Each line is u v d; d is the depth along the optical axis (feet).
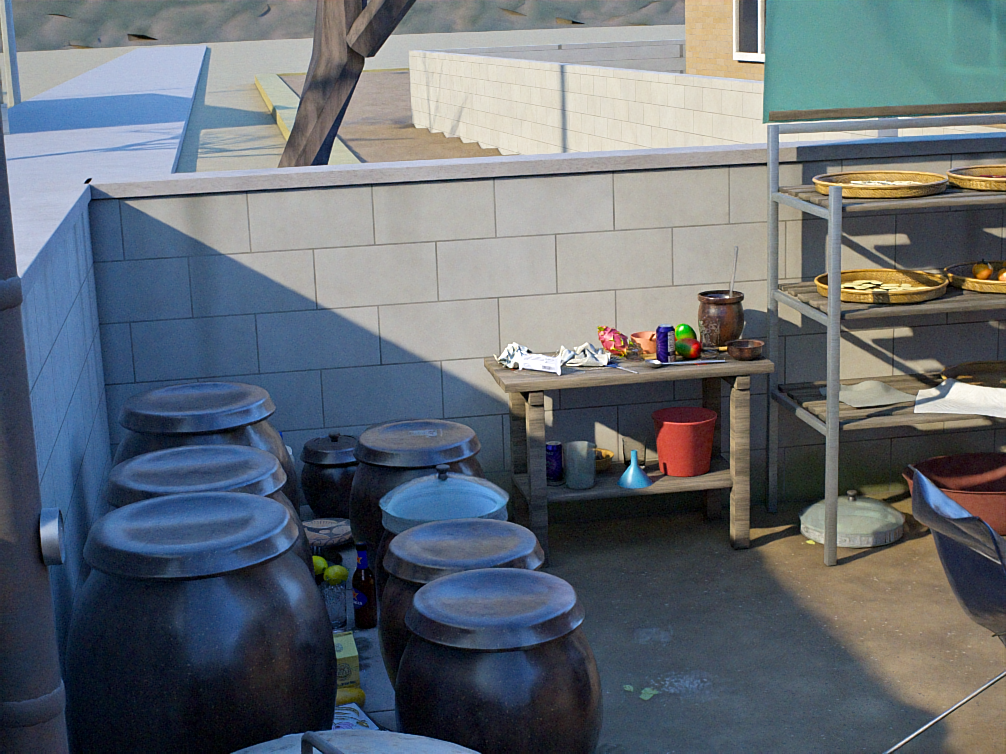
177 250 16.192
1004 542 9.963
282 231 16.335
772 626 14.506
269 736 9.237
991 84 17.003
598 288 17.055
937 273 17.408
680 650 14.047
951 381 16.639
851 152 17.171
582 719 9.623
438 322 16.832
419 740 7.073
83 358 14.353
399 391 16.924
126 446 12.995
